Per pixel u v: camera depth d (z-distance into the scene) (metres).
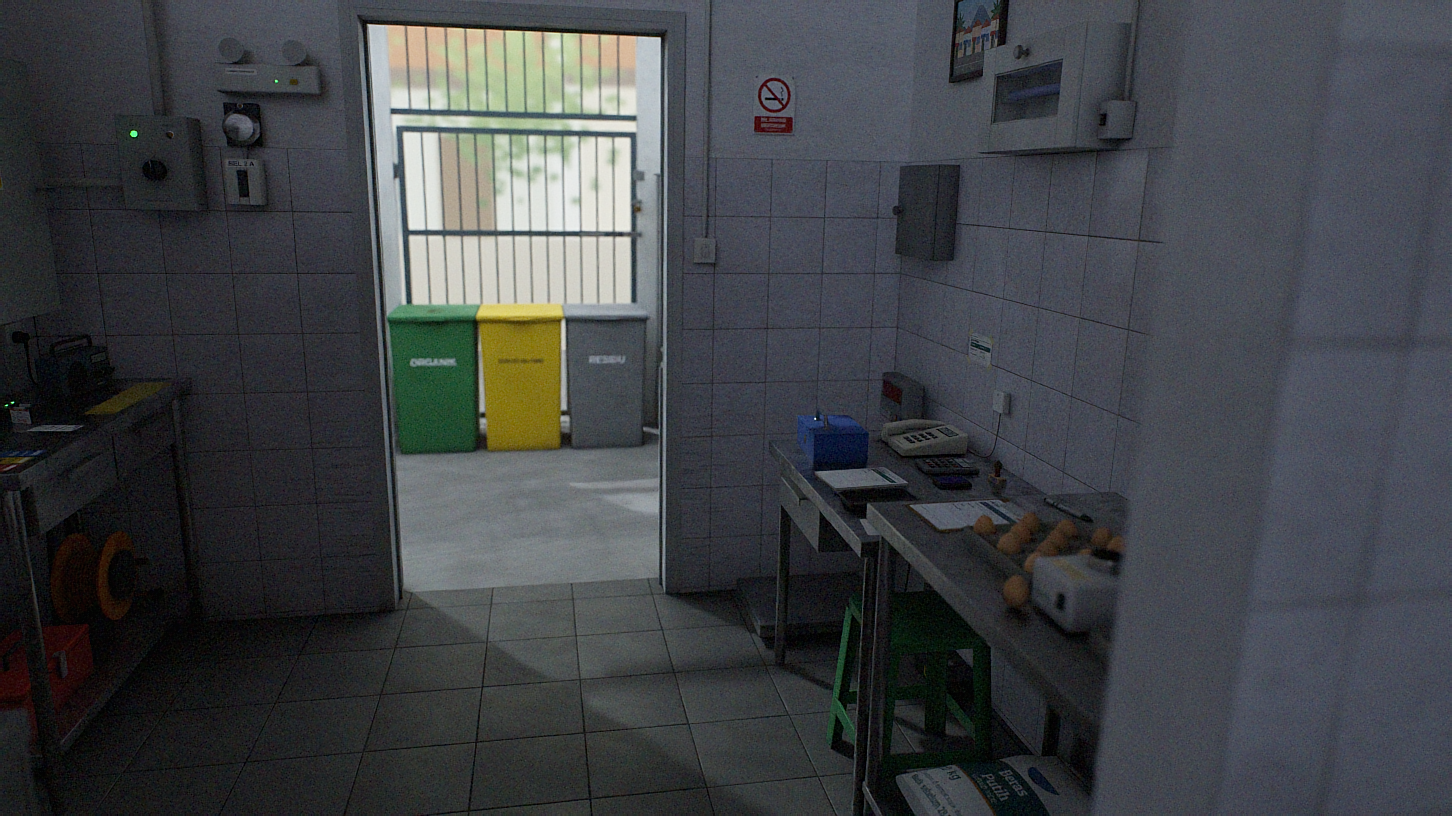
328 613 3.383
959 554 1.778
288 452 3.231
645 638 3.240
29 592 2.162
